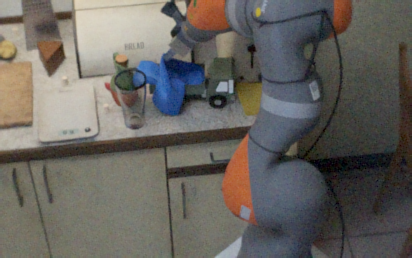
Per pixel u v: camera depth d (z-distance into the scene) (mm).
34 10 2701
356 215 3444
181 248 2920
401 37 3147
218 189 2730
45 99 2605
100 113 2583
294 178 1929
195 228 2854
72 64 2741
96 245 2856
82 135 2496
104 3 2703
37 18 2722
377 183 3557
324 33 1828
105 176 2627
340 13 1825
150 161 2603
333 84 3273
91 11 2683
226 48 2566
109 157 2571
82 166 2584
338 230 3394
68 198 2677
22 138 2518
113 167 2603
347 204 3484
